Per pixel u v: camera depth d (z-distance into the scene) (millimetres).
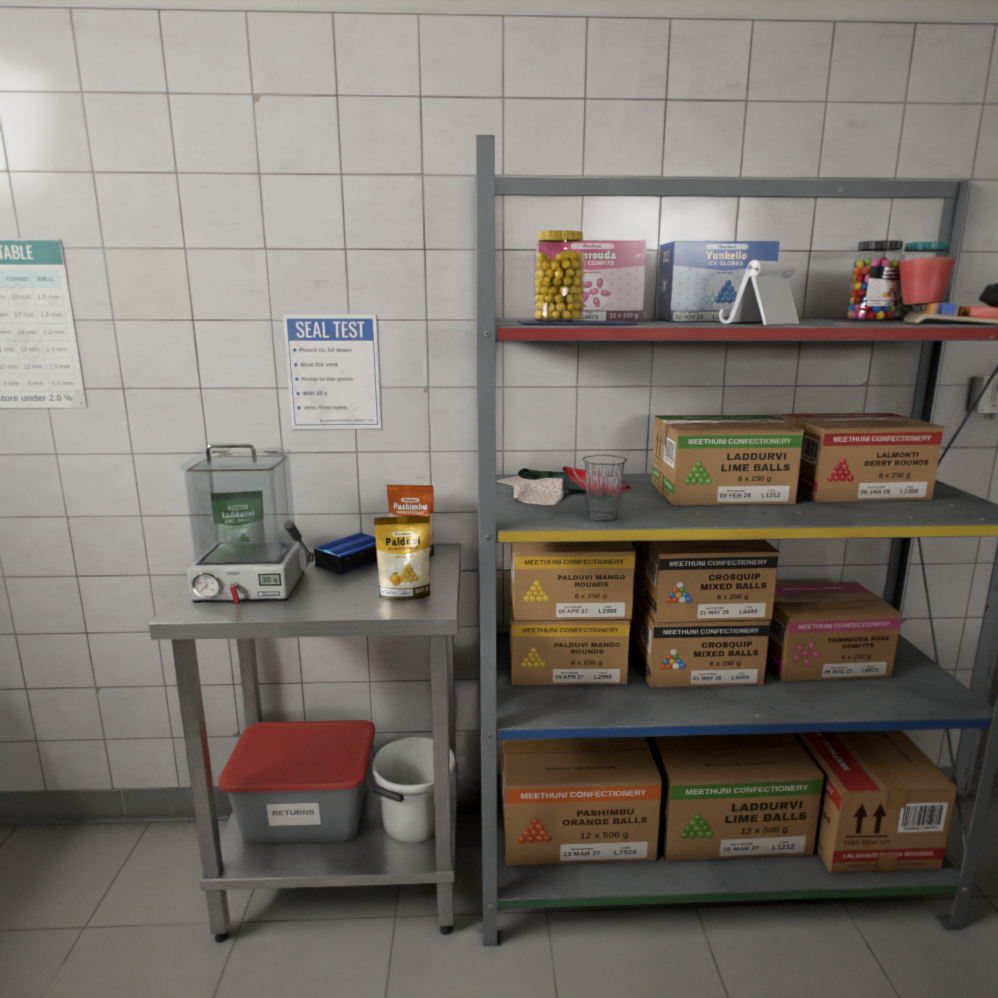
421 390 1948
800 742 2042
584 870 1889
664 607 1785
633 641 2025
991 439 2054
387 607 1639
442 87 1755
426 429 1977
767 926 1890
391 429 1973
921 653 2023
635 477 1983
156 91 1731
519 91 1764
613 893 1816
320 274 1858
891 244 1669
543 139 1795
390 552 1650
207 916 1918
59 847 2157
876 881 1855
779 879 1861
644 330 1439
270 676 2155
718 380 1975
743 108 1796
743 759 1935
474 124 1779
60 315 1854
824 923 1899
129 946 1829
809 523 1584
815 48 1767
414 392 1949
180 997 1697
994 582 2170
